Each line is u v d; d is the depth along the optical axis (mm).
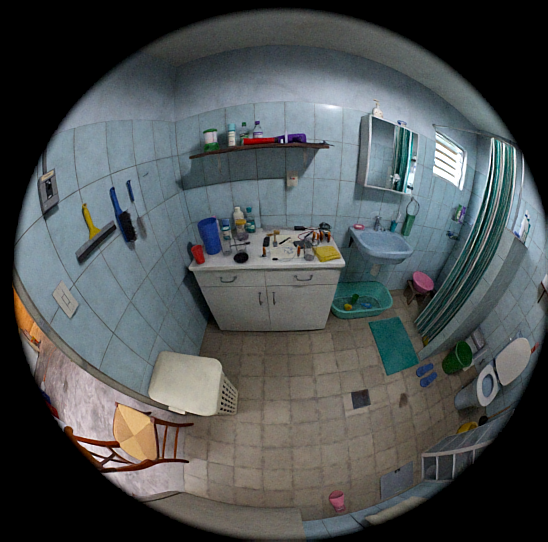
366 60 353
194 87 545
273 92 667
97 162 278
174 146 830
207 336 1480
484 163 529
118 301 536
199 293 1476
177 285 1108
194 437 738
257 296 1185
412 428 668
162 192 845
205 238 990
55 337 141
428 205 1152
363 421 849
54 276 175
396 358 1215
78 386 572
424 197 1109
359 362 1253
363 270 1675
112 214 470
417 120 646
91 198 318
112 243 497
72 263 269
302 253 1064
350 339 1438
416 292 1537
